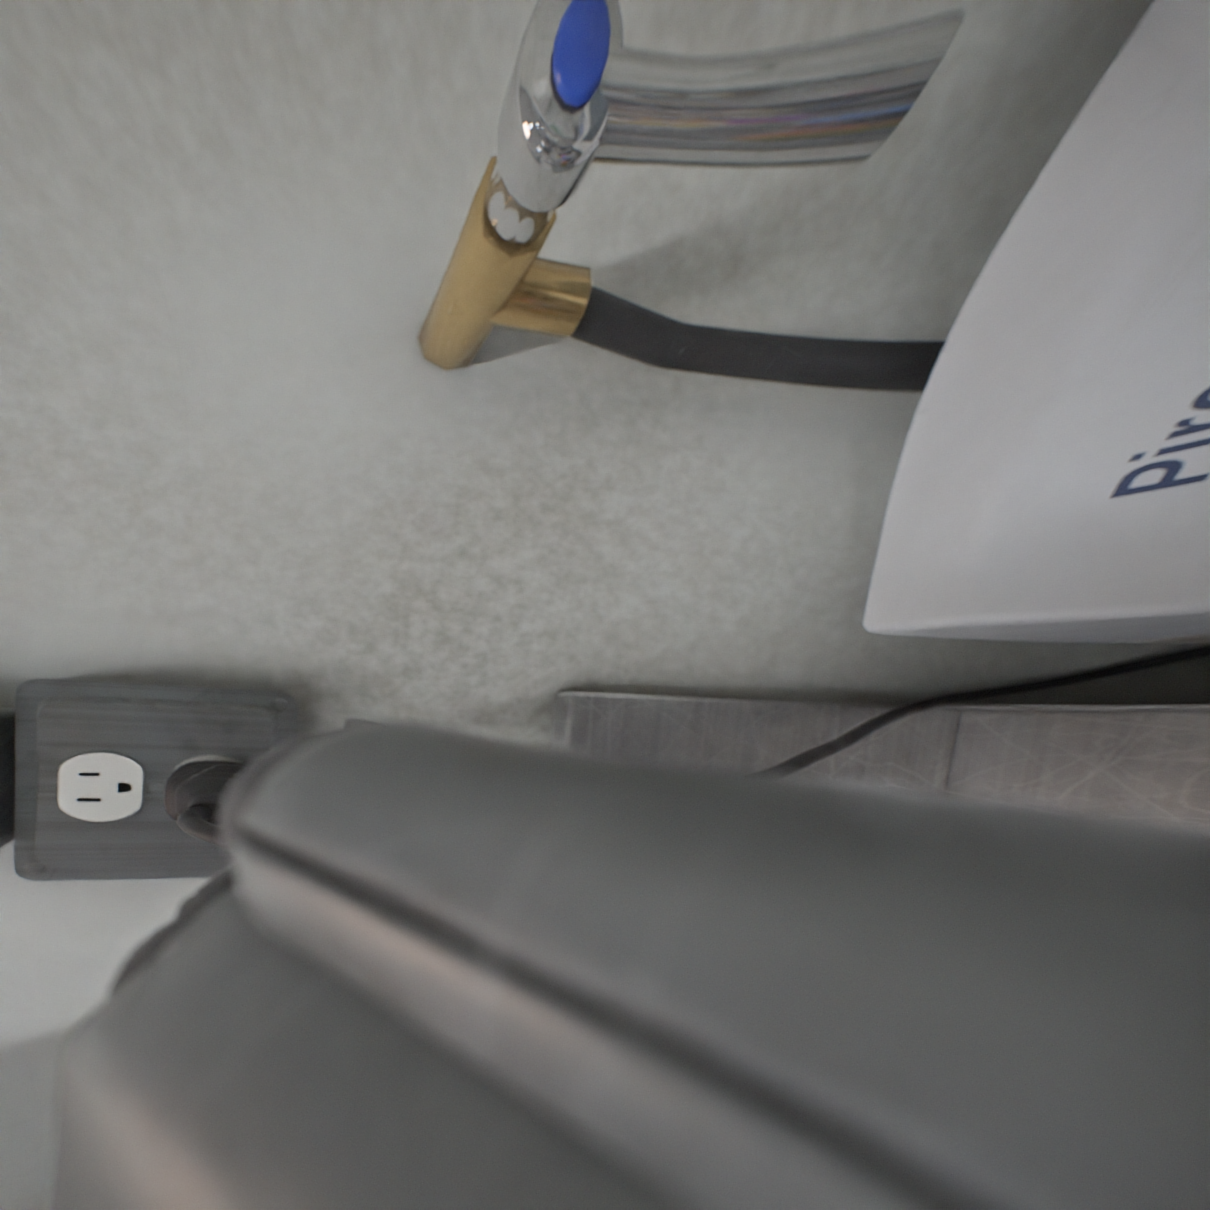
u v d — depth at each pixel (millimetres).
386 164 292
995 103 342
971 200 347
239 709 269
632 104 206
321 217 288
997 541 271
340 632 312
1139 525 258
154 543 289
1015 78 342
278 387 292
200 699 275
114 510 285
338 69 286
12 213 268
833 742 276
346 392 298
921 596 290
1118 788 317
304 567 304
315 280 290
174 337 281
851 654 374
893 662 381
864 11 325
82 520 282
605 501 331
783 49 210
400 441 306
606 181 311
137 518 287
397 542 312
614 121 207
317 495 301
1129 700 416
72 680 264
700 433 337
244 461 293
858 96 212
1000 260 295
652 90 206
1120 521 259
